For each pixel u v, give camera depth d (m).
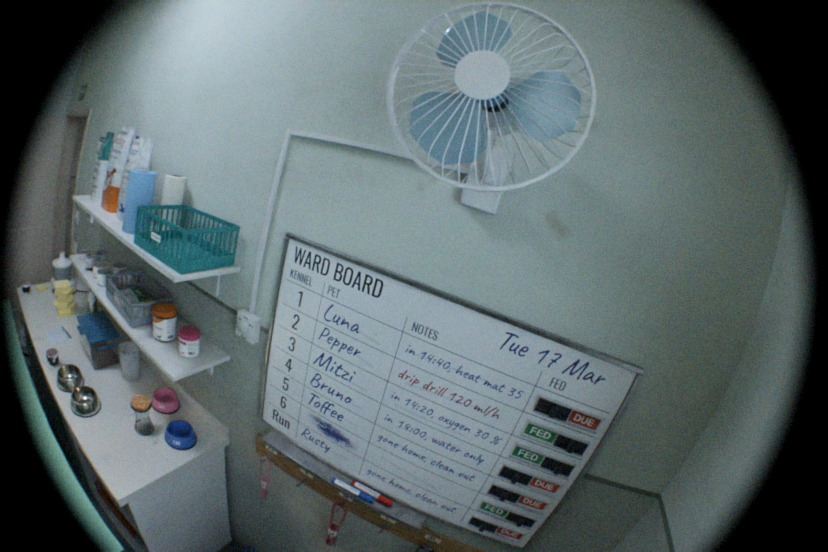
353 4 0.789
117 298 1.024
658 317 0.638
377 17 0.771
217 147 1.022
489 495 0.816
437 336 0.812
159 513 0.869
